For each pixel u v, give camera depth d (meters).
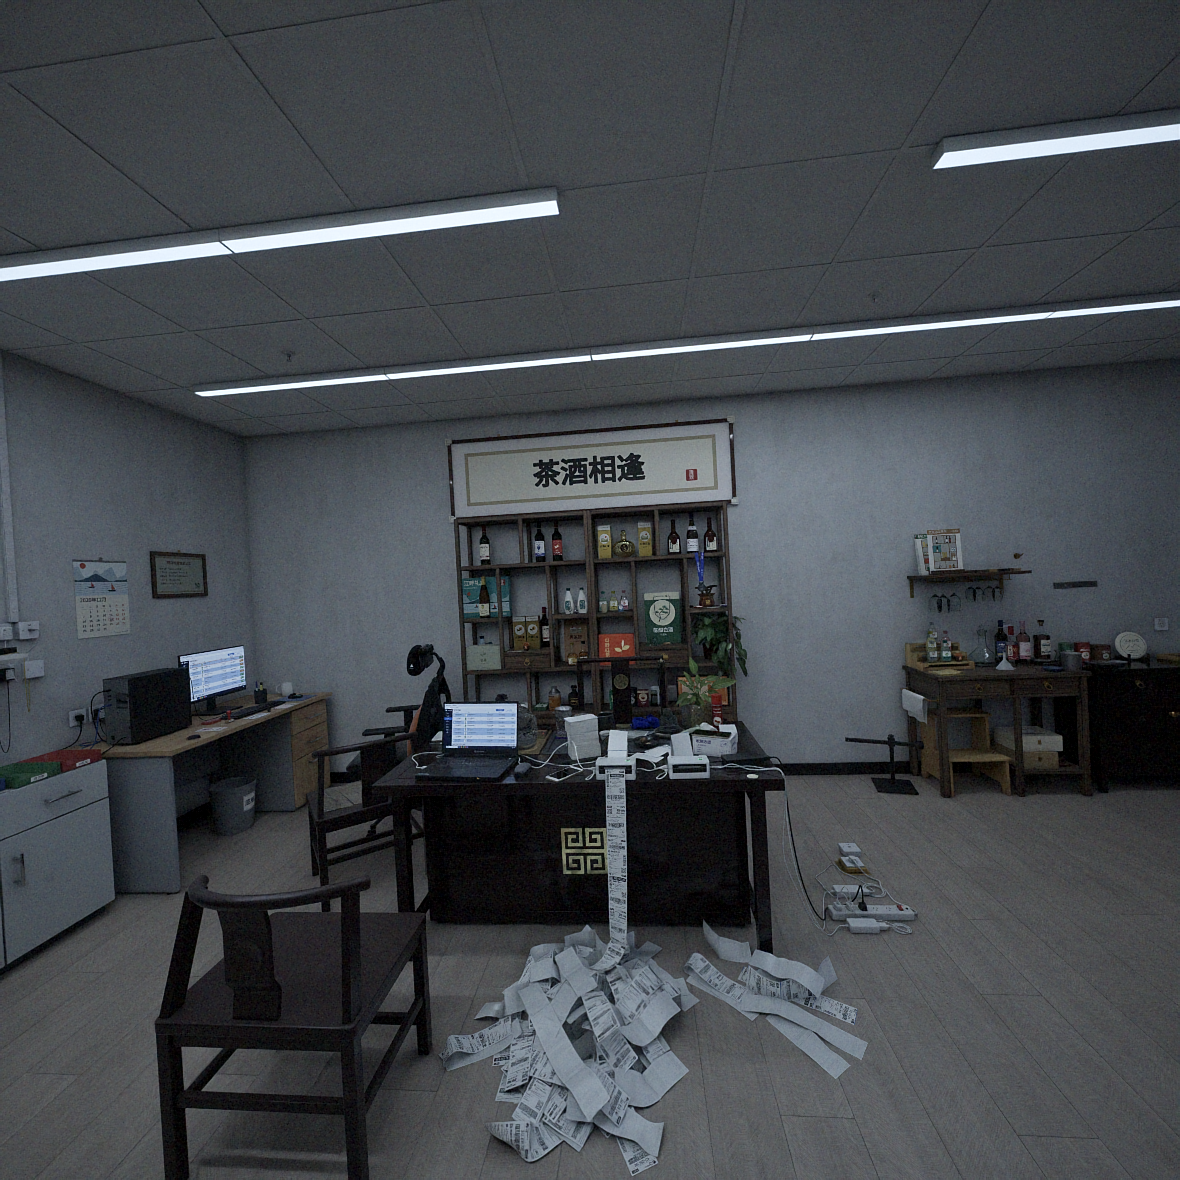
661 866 2.223
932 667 3.516
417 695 4.106
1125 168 1.783
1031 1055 1.577
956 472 3.706
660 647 3.615
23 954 2.243
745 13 1.227
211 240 1.839
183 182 1.633
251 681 4.163
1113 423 3.605
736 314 2.644
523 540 3.717
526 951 2.140
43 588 2.743
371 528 4.119
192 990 1.425
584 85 1.384
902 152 1.659
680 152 1.618
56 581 2.806
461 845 2.310
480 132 1.510
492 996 1.914
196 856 3.088
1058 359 3.469
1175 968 1.878
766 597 3.844
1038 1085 1.486
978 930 2.124
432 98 1.398
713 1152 1.357
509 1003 1.817
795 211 1.910
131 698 2.791
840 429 3.775
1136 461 3.596
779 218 1.944
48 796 2.323
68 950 2.297
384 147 1.544
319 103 1.395
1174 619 3.590
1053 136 1.580
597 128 1.517
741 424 3.839
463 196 1.753
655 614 3.733
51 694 2.755
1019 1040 1.628
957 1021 1.707
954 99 1.483
